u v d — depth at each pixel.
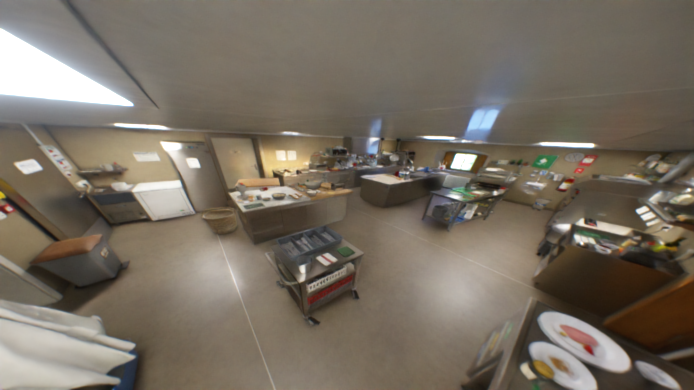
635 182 2.251
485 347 1.315
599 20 0.064
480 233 3.448
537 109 0.223
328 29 0.076
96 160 3.005
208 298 1.855
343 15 0.067
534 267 2.546
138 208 3.188
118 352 0.877
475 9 0.061
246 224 2.699
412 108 0.253
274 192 3.089
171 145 2.963
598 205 2.501
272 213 2.621
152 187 3.185
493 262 2.616
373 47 0.090
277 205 2.565
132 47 0.101
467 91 0.159
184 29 0.081
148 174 3.462
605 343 0.903
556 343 0.903
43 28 0.075
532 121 0.332
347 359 1.394
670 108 0.188
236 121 0.688
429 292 2.047
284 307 1.793
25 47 0.098
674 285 1.413
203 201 3.649
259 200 2.693
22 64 0.126
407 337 1.568
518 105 0.205
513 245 3.083
